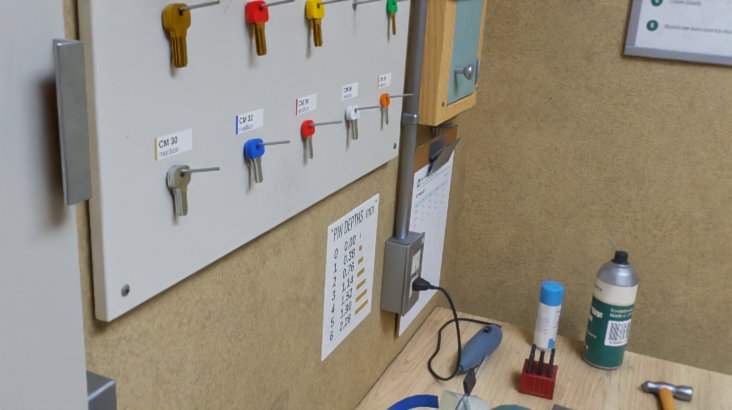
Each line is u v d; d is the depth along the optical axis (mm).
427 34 1028
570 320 1441
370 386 1125
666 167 1296
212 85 563
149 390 585
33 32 304
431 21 1021
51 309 342
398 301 1082
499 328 1264
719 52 1212
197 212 574
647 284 1363
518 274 1458
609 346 1203
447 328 1325
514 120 1379
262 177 636
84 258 489
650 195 1319
